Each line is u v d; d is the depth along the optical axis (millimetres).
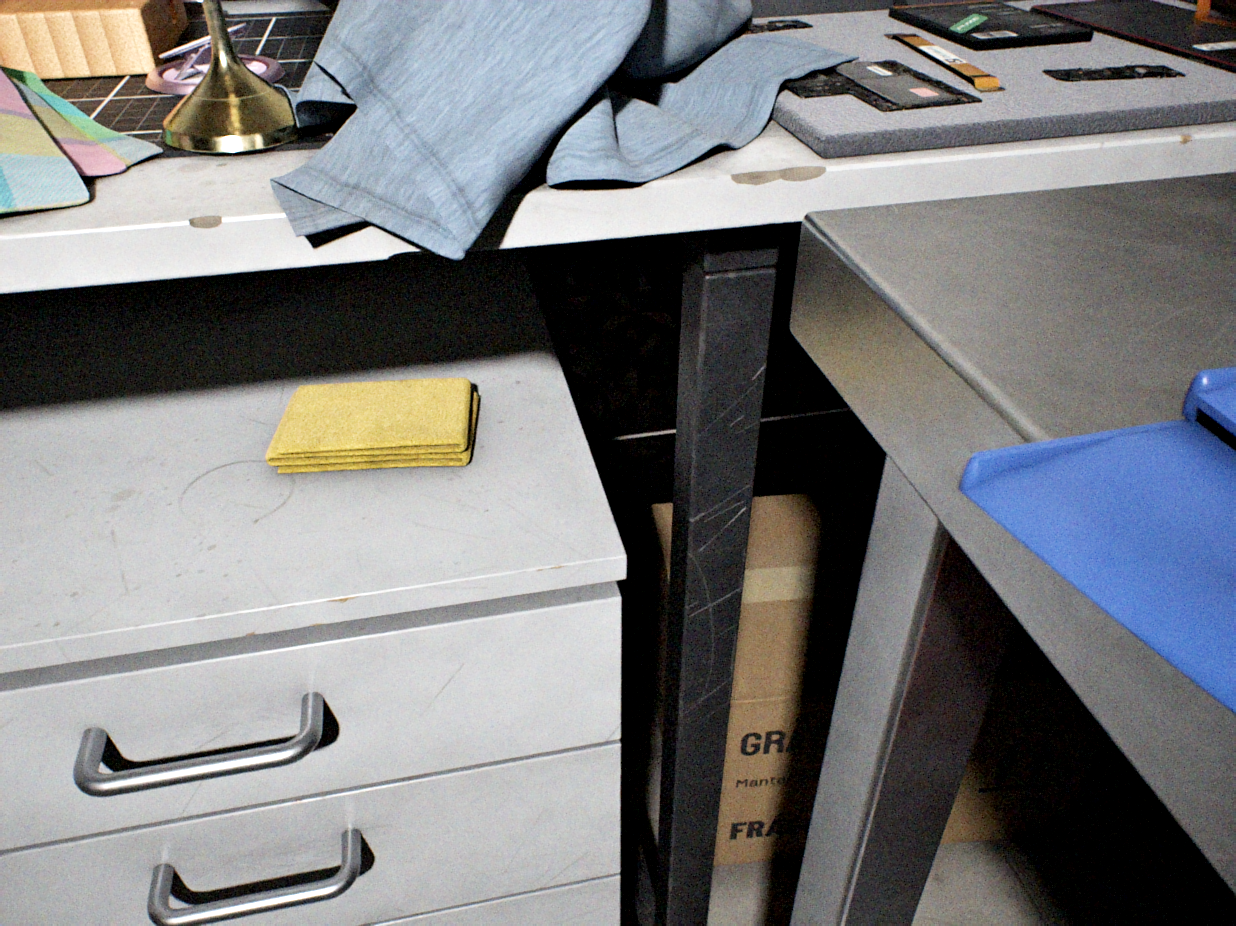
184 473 489
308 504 467
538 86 279
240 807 487
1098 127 335
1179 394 192
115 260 284
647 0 292
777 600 971
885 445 242
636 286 986
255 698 440
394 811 509
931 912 983
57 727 425
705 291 366
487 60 286
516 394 548
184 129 326
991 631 314
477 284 668
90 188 305
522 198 299
